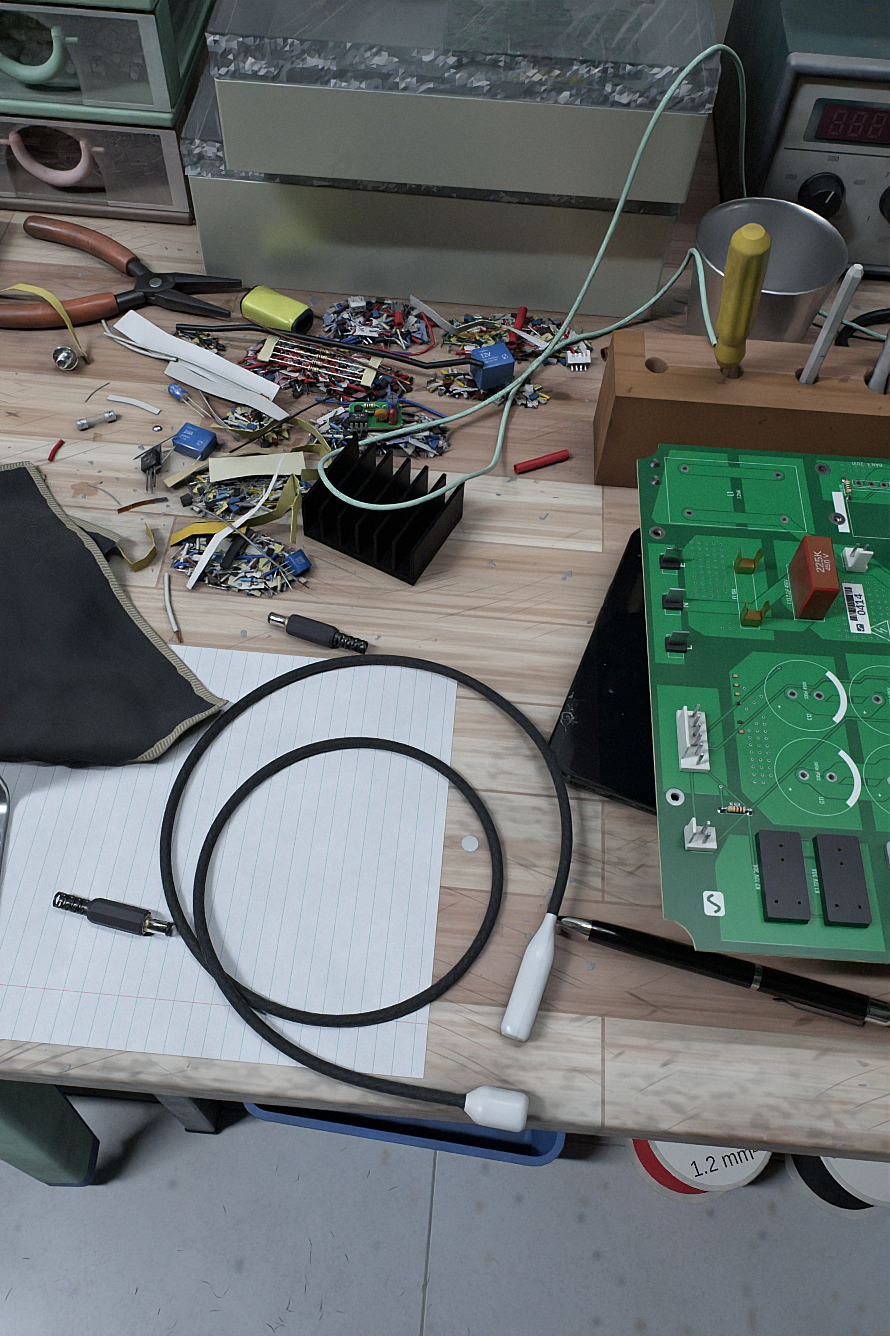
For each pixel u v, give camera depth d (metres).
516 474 0.556
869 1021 0.407
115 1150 1.063
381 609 0.507
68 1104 0.967
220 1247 1.021
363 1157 1.068
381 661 0.487
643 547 0.438
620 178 0.526
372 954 0.419
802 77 0.552
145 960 0.415
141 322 0.596
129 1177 1.050
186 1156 1.062
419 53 0.481
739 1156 0.988
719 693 0.402
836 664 0.411
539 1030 0.406
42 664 0.468
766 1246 1.039
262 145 0.524
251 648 0.493
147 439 0.560
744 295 0.458
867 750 0.392
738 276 0.449
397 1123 1.084
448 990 0.413
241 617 0.502
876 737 0.395
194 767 0.459
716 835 0.371
